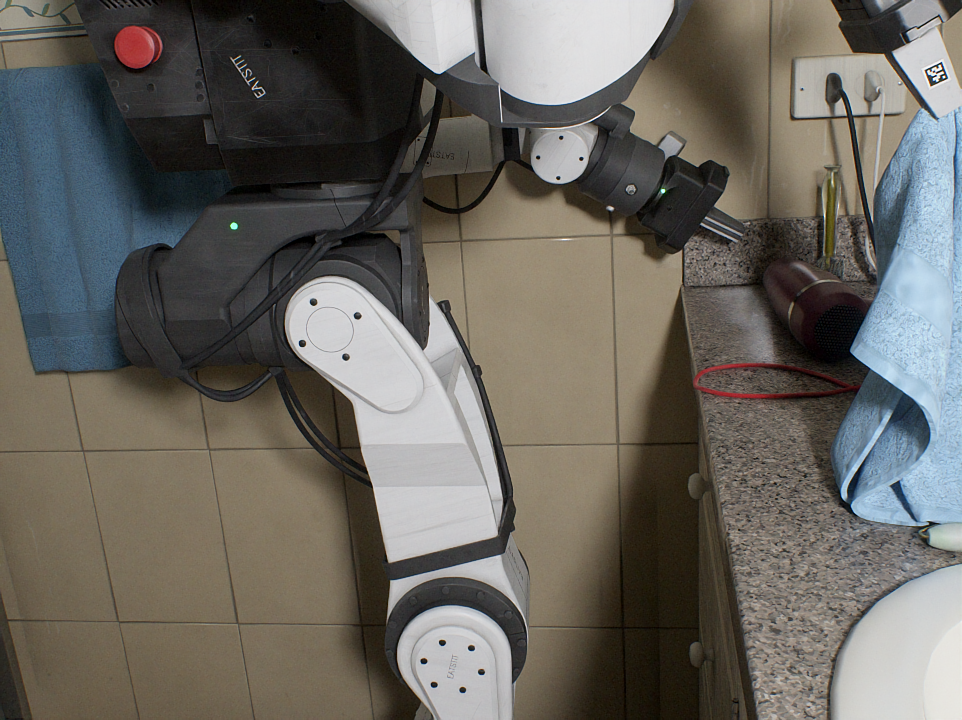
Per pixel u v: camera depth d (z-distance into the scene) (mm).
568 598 1640
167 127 894
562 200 1440
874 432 791
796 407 1025
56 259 1458
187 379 1022
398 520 1049
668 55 1362
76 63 1461
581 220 1446
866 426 806
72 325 1489
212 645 1751
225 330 987
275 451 1619
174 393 1608
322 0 663
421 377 966
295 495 1640
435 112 819
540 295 1487
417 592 1058
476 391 1119
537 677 1694
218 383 1594
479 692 1052
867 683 610
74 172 1414
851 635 661
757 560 767
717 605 1217
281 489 1639
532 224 1456
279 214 942
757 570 754
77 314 1488
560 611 1649
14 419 1658
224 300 971
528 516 1602
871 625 664
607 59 579
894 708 588
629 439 1541
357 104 867
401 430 989
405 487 1036
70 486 1685
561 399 1534
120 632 1769
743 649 684
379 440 993
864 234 1385
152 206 1422
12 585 1762
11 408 1652
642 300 1472
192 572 1709
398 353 956
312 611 1705
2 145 1418
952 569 718
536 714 1717
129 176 1397
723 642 1145
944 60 719
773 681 636
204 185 1406
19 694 1812
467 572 1063
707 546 1372
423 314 1024
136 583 1730
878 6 685
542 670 1688
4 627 1775
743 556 774
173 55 870
